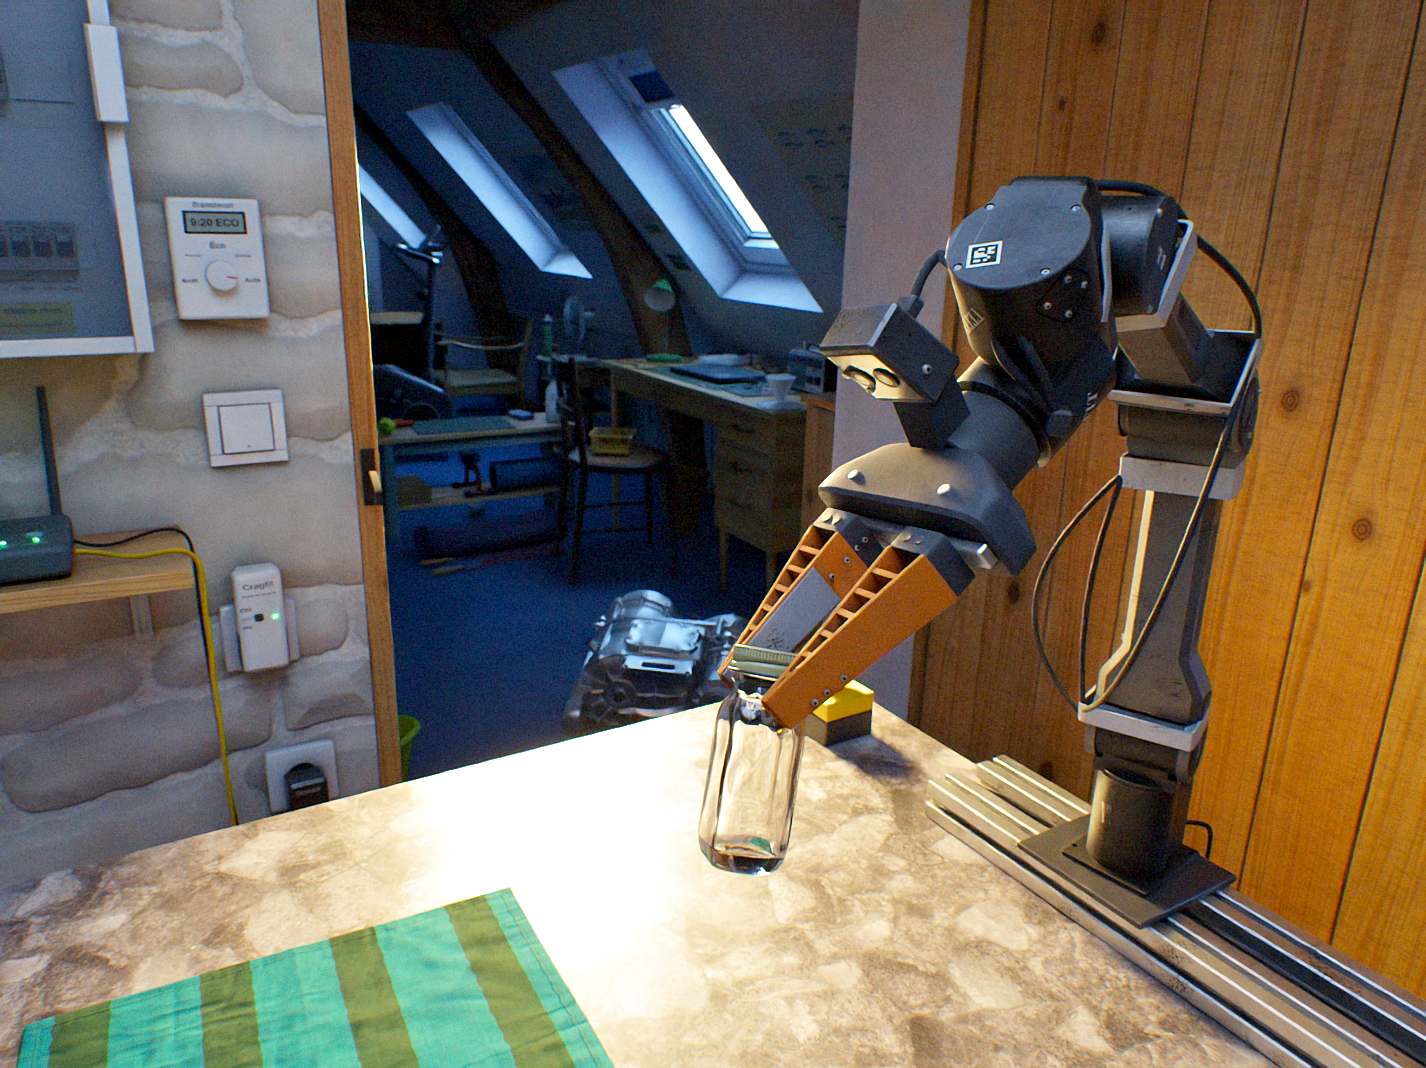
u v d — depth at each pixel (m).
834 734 1.153
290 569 1.228
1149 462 0.762
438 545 4.076
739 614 3.637
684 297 4.623
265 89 1.082
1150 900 0.831
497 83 3.948
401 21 3.696
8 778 1.133
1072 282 0.405
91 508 1.104
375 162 6.776
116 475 1.108
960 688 1.758
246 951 0.815
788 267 4.022
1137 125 1.335
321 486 1.220
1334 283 1.158
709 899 0.891
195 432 1.136
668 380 3.899
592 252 5.044
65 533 1.000
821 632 0.419
